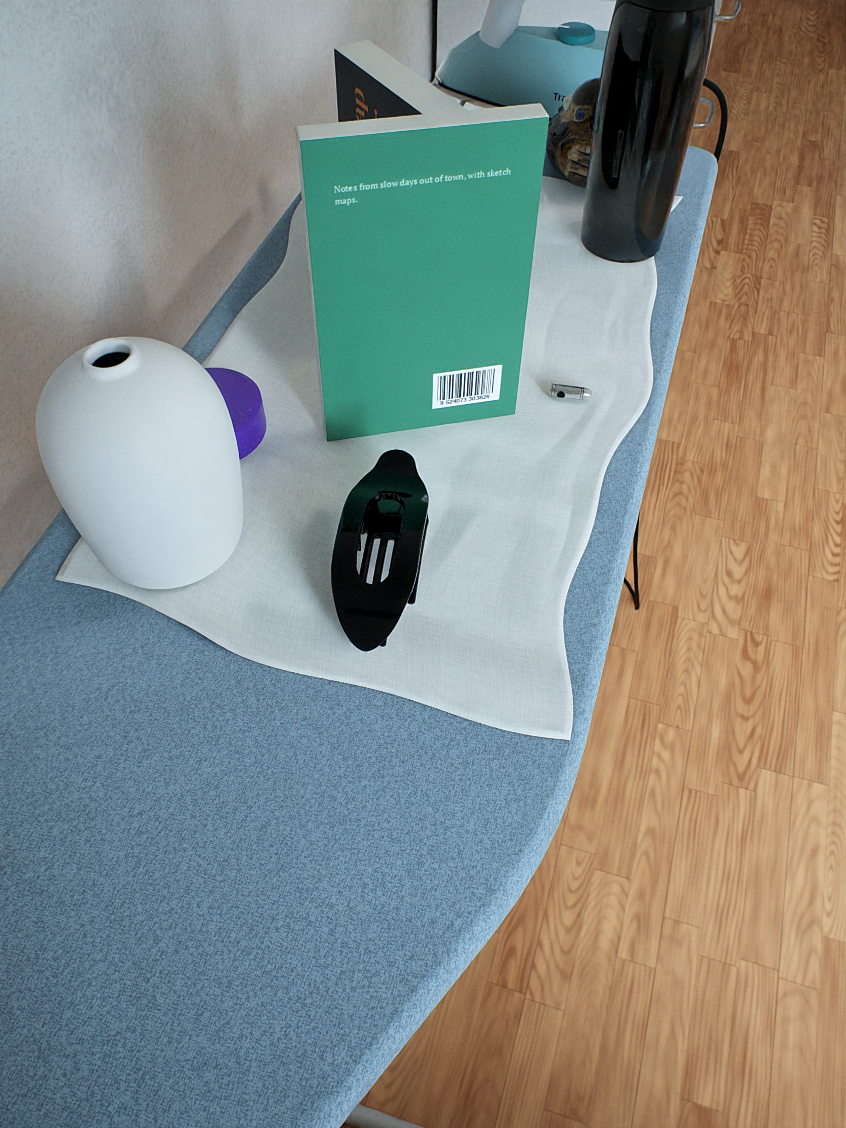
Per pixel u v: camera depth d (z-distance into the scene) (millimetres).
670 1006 1277
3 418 791
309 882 486
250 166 1112
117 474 510
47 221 785
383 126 527
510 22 993
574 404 718
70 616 589
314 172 531
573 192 908
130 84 849
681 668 1617
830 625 1677
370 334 624
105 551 564
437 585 608
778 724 1551
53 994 451
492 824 507
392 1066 1227
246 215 1133
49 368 835
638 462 682
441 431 697
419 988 455
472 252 594
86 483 515
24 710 547
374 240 572
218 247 1084
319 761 529
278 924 473
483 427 701
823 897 1373
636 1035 1254
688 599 1710
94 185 834
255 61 1062
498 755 533
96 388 504
